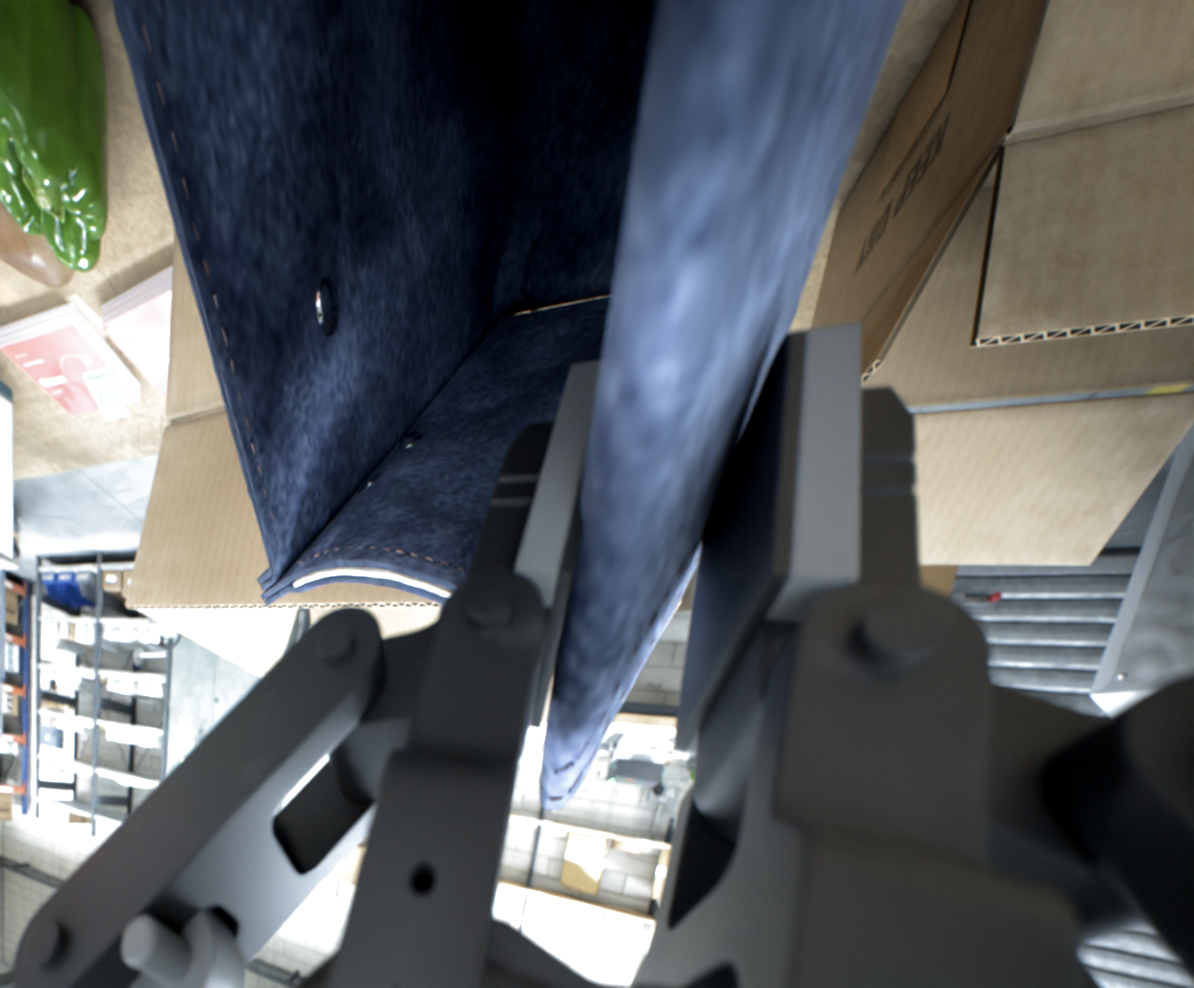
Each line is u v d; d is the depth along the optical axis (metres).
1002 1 0.218
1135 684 0.933
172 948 0.051
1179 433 0.289
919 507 0.345
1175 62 0.187
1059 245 0.197
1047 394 0.303
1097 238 0.193
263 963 3.841
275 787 0.052
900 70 0.269
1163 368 0.284
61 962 0.050
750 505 0.052
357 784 0.066
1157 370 0.285
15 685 5.097
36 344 0.552
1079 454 0.307
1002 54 0.214
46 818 5.078
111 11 0.304
